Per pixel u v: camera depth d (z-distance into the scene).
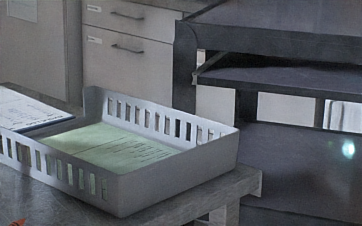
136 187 0.939
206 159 1.041
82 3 3.012
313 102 2.301
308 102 2.315
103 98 1.295
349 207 1.516
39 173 1.041
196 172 1.031
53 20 3.021
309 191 1.590
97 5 2.946
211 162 1.053
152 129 1.221
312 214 1.481
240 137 1.916
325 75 1.413
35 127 1.256
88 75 3.090
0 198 0.990
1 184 1.036
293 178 1.658
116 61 2.939
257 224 1.497
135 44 2.836
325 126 2.283
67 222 0.926
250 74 1.410
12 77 3.340
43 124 1.268
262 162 1.749
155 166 0.957
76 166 0.972
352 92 1.304
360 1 1.737
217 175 1.075
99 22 2.961
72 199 0.992
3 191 1.013
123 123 1.269
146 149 1.166
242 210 1.500
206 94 2.624
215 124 1.121
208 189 1.033
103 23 2.945
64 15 2.975
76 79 3.100
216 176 1.075
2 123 1.270
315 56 1.352
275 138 1.913
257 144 1.867
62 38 3.004
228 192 1.054
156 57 2.768
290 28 1.405
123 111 1.264
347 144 1.879
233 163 1.098
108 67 2.984
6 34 3.296
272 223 1.485
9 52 3.311
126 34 2.861
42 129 1.234
